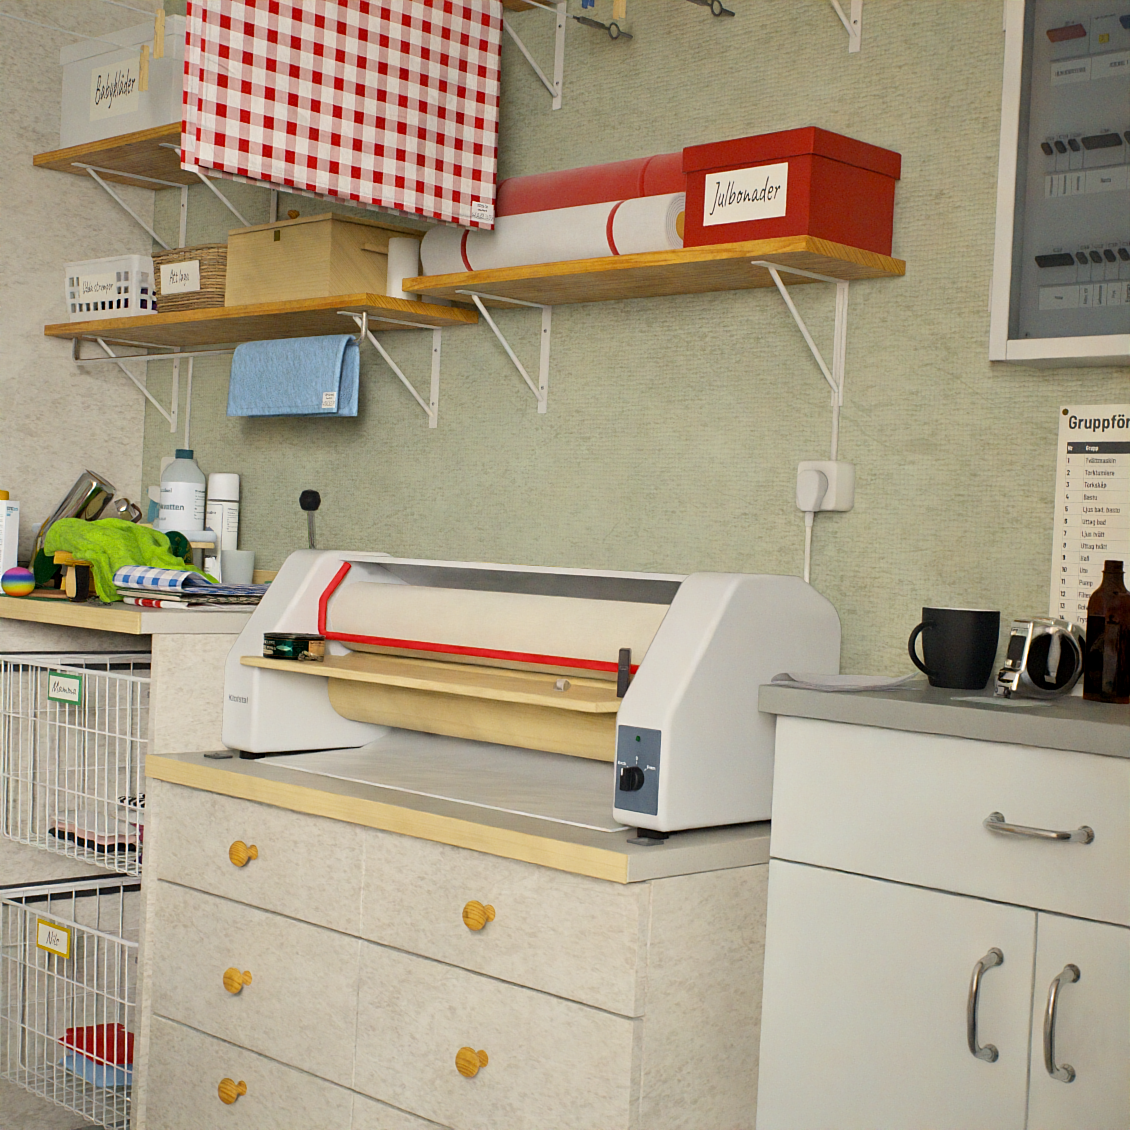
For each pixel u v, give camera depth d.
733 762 2.064
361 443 3.194
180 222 3.601
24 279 3.480
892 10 2.426
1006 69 2.187
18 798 2.958
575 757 2.428
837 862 1.929
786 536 2.528
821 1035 1.938
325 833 2.303
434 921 2.153
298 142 2.306
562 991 2.001
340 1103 2.268
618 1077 1.938
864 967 1.901
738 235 2.341
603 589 2.384
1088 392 2.209
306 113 2.312
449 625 2.415
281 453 3.358
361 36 2.370
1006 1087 1.780
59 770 3.009
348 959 2.264
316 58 2.319
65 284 3.495
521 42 2.798
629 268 2.449
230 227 3.492
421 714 2.458
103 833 2.786
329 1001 2.289
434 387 3.049
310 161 2.321
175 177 3.519
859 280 2.452
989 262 2.311
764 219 2.311
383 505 3.147
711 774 2.037
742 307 2.595
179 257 3.227
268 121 2.271
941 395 2.356
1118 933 1.701
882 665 2.410
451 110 2.489
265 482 3.390
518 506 2.909
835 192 2.296
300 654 2.434
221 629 2.636
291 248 2.971
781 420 2.540
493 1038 2.076
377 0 2.386
